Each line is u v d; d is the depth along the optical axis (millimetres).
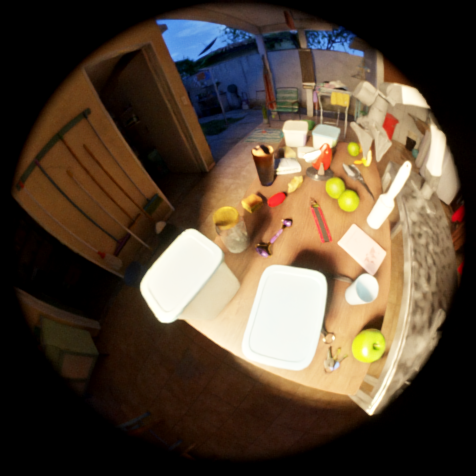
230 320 344
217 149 2683
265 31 1313
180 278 236
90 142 746
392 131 1507
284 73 2859
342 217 418
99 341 1047
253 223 495
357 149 526
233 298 376
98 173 931
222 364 833
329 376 198
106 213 1122
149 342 1011
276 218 483
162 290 230
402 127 1406
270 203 493
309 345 194
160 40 600
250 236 470
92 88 475
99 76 780
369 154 463
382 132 220
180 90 1245
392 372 111
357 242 348
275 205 501
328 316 285
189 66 3294
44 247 1300
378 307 244
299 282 263
